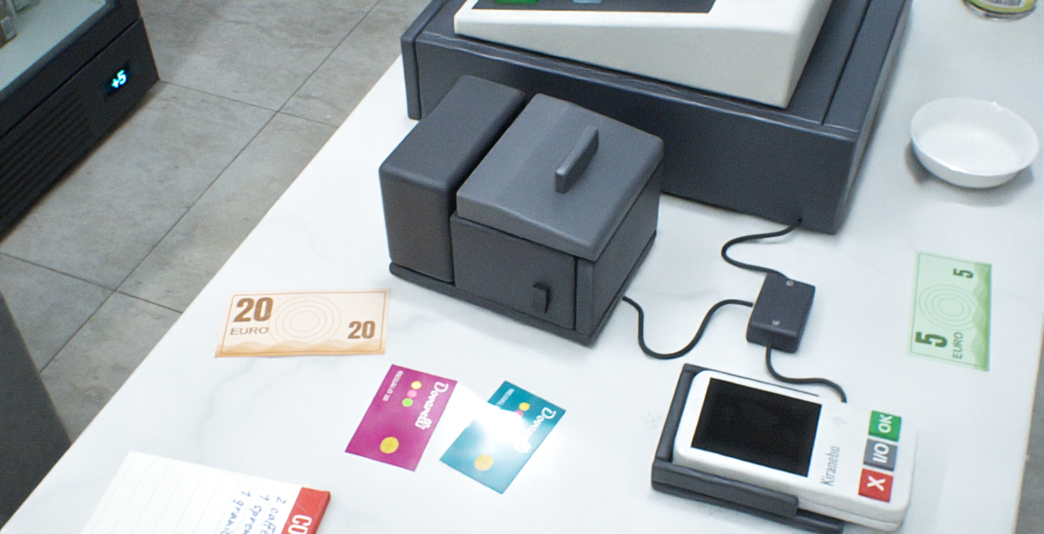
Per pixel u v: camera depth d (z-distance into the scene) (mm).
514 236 852
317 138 2563
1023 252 960
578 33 956
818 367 878
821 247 969
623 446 831
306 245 983
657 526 784
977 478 805
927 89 1118
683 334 904
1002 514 785
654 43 932
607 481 810
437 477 815
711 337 901
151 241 2342
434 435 841
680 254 967
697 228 988
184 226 2371
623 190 860
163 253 2316
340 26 2872
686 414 799
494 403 859
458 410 856
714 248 971
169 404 866
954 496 795
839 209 949
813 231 983
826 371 875
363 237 989
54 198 2440
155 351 903
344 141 1081
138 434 847
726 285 940
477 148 886
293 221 1005
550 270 853
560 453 827
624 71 964
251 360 895
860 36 999
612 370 880
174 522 784
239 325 920
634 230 900
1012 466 812
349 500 803
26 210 2416
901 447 776
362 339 907
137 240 2344
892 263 954
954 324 905
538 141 887
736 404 804
